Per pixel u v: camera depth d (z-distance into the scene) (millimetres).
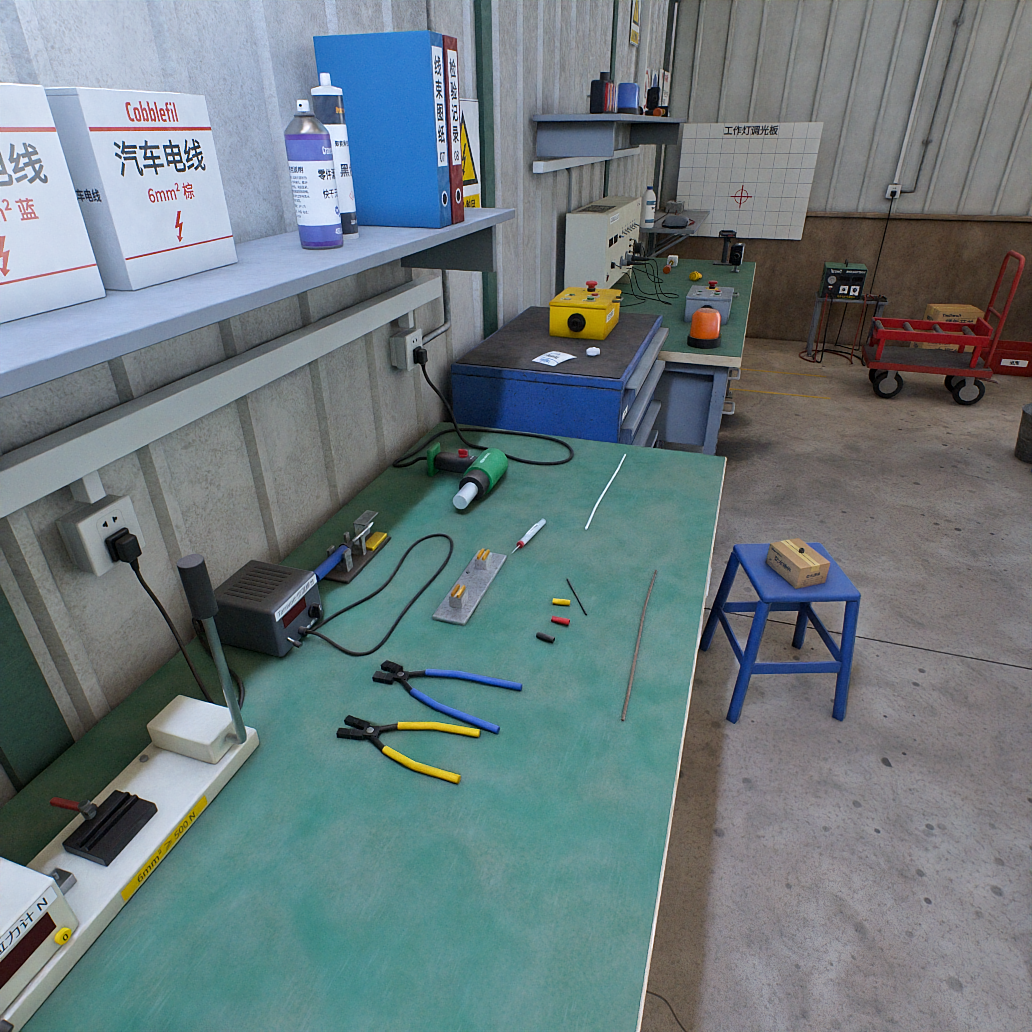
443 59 1171
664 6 4463
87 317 673
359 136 1216
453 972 674
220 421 1157
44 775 884
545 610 1179
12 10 741
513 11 2086
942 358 4391
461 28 1776
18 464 777
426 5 1533
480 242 1543
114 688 1030
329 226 1029
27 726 880
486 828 813
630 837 801
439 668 1054
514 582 1252
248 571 1122
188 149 833
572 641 1107
